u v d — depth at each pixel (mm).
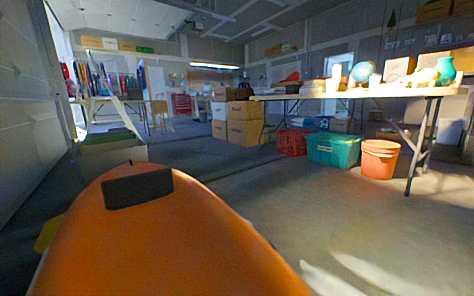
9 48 1585
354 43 5380
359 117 5604
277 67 7845
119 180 801
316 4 5391
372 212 1101
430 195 1270
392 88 1190
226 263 541
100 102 3128
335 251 830
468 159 1944
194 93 8188
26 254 859
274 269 475
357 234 929
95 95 5927
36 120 1832
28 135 1599
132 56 6555
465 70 2197
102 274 504
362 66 1725
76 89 3043
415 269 734
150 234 700
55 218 1103
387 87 1209
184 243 650
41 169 1718
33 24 2392
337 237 912
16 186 1261
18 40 1811
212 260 573
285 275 451
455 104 3567
